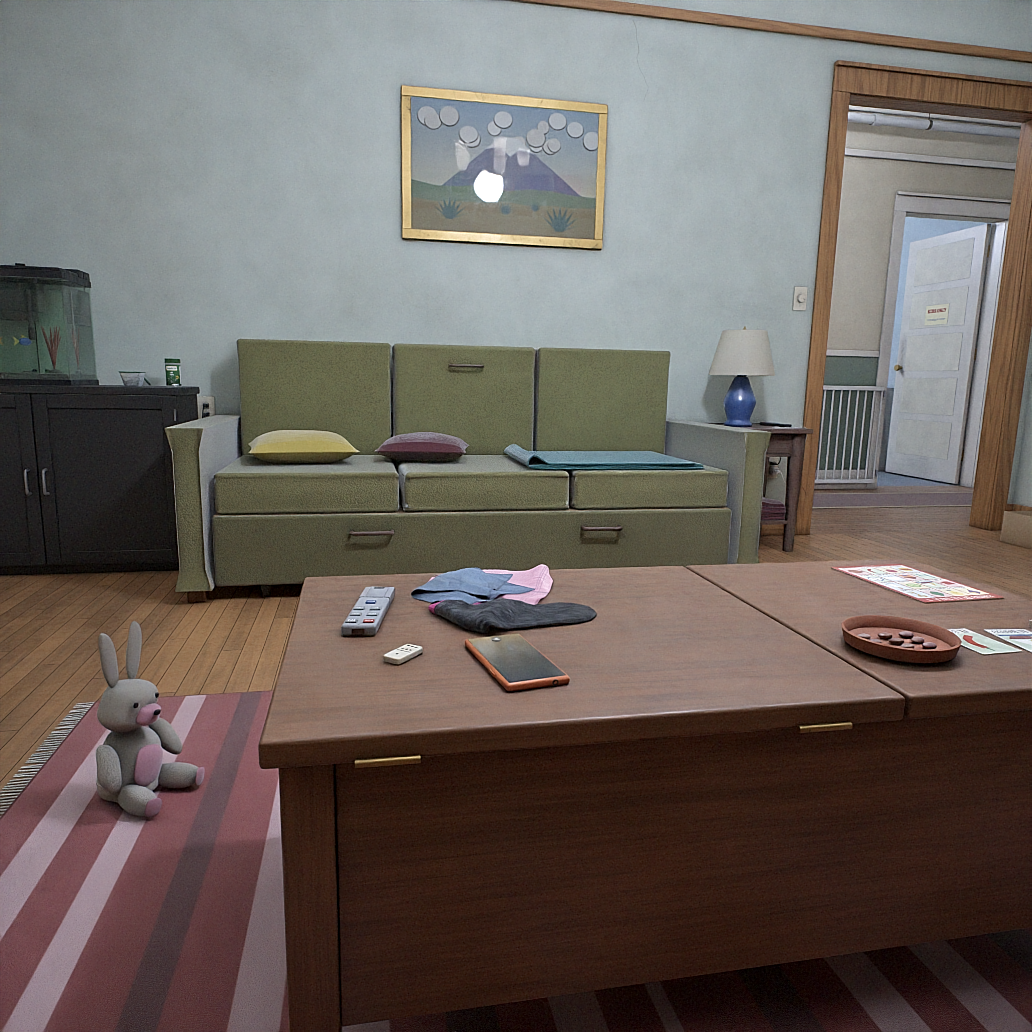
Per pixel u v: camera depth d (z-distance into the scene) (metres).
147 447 2.905
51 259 3.114
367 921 0.760
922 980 1.002
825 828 0.850
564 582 1.244
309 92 3.189
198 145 3.144
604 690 0.812
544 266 3.510
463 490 2.734
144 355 3.248
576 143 3.421
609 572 1.315
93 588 2.759
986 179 5.619
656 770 0.793
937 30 3.673
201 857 1.227
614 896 0.811
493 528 2.760
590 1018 0.932
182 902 1.122
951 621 1.077
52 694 1.849
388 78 3.238
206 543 2.581
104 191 3.107
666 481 2.883
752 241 3.683
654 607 1.115
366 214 3.319
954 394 6.173
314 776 0.713
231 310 3.283
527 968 0.806
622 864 0.806
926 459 6.495
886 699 0.808
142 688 1.364
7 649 2.140
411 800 0.745
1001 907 0.923
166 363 3.113
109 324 3.200
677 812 0.808
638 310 3.635
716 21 3.442
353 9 3.164
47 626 2.339
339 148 3.250
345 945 0.760
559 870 0.792
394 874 0.756
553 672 0.833
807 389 3.865
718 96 3.525
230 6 3.076
